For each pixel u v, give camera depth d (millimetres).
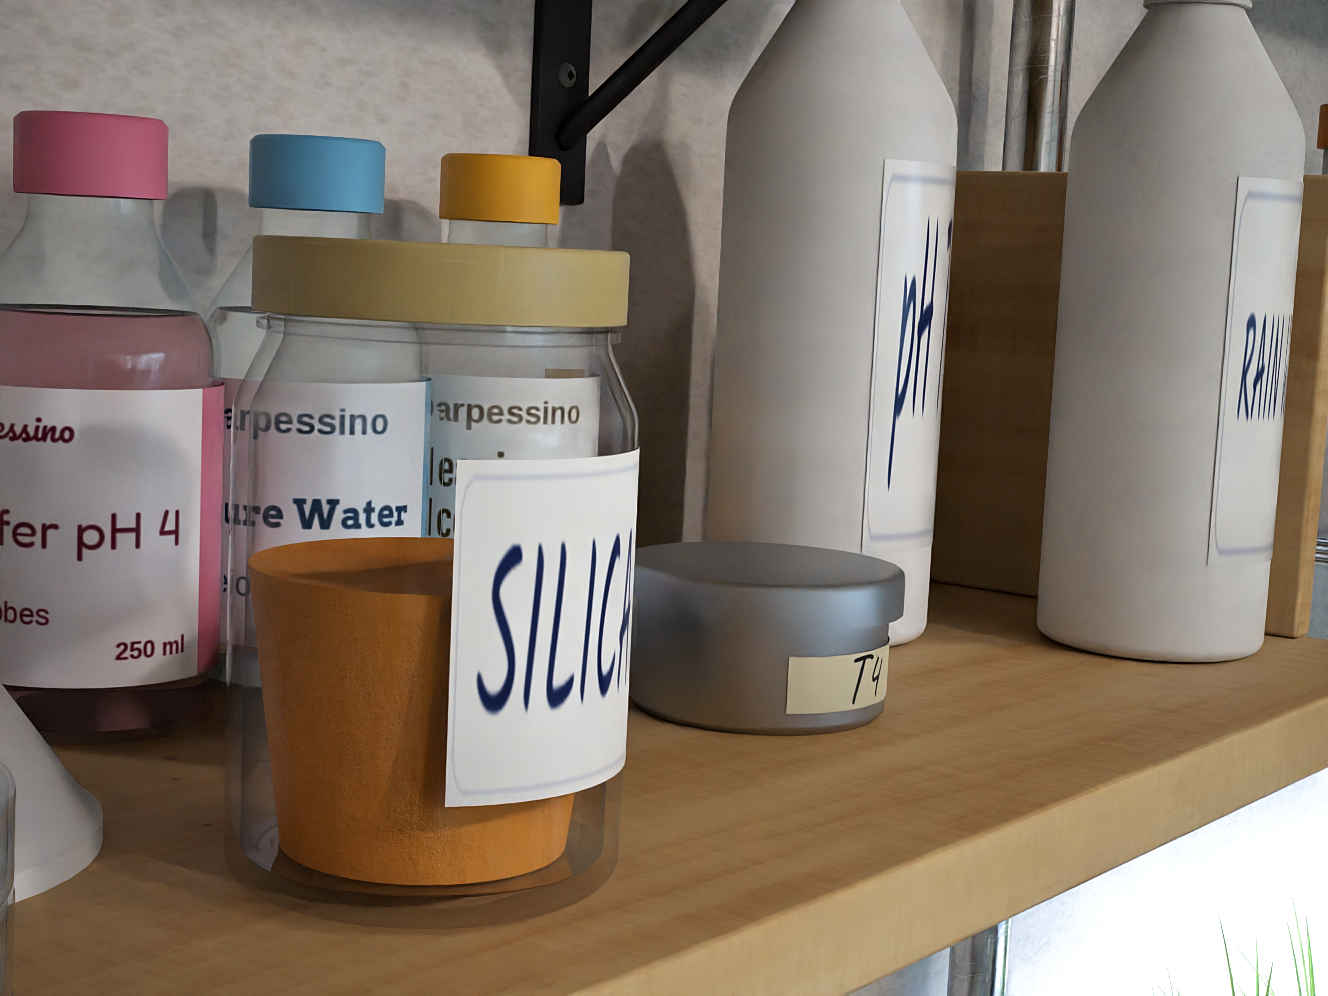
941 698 535
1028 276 699
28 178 441
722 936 340
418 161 591
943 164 585
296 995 303
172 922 333
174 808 399
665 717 493
